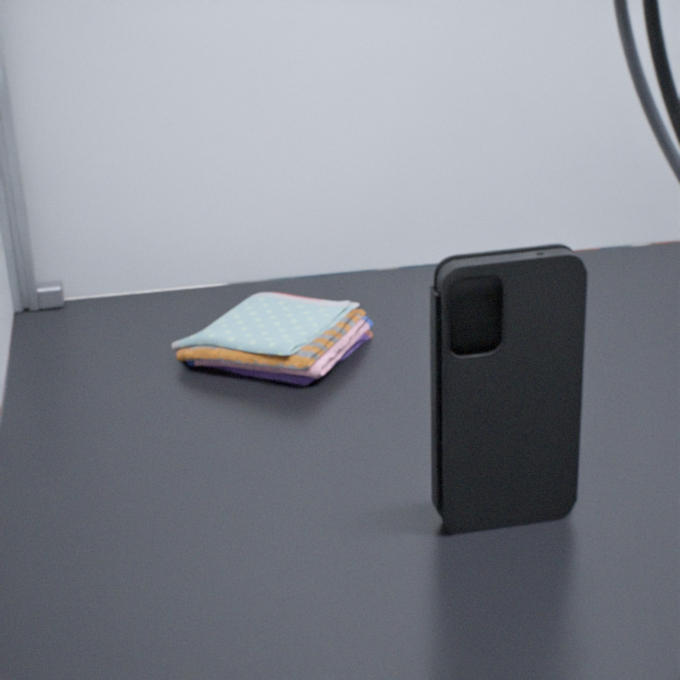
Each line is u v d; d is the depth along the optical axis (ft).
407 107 3.594
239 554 2.521
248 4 3.411
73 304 3.627
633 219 3.842
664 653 2.217
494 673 2.186
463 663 2.212
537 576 2.425
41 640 2.306
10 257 3.521
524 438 2.491
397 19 3.489
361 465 2.802
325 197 3.663
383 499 2.679
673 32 3.626
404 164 3.660
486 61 3.576
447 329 2.360
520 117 3.657
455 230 3.767
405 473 2.767
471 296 2.394
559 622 2.301
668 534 2.532
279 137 3.571
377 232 3.731
